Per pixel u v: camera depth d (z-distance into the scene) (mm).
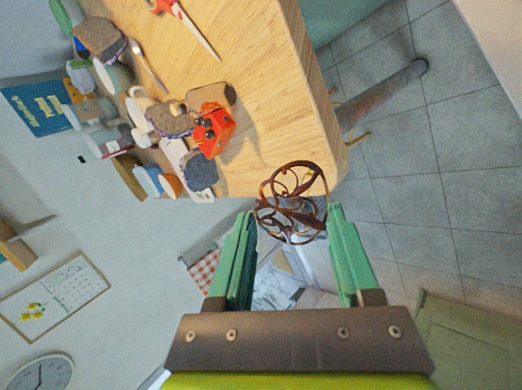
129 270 1150
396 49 880
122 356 1111
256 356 76
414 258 1328
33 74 877
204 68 355
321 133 266
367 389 63
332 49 1041
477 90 784
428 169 1024
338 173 284
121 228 1137
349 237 122
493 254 1021
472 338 1078
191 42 344
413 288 1454
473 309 1227
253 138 361
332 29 851
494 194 904
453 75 806
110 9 467
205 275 1332
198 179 475
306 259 2206
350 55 1002
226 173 490
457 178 964
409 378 64
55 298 957
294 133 296
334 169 281
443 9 741
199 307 1383
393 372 67
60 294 968
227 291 110
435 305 1331
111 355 1083
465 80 792
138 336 1161
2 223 849
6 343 869
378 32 891
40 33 706
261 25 247
